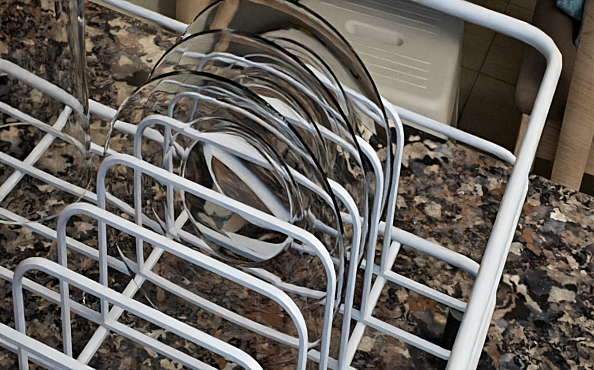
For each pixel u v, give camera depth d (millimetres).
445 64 1690
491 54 2664
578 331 546
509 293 560
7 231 550
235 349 363
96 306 520
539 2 1827
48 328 507
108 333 509
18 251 541
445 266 570
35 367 489
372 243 476
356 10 1774
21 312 400
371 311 508
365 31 1756
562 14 1800
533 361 528
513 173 403
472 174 629
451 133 513
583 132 1560
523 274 572
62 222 413
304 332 388
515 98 1632
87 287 377
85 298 523
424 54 1705
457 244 583
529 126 426
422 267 567
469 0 2844
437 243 582
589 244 596
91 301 522
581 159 1578
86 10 706
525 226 601
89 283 377
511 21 482
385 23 1760
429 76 1661
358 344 495
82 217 564
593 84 1524
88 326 510
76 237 553
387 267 530
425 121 516
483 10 485
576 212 615
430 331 534
